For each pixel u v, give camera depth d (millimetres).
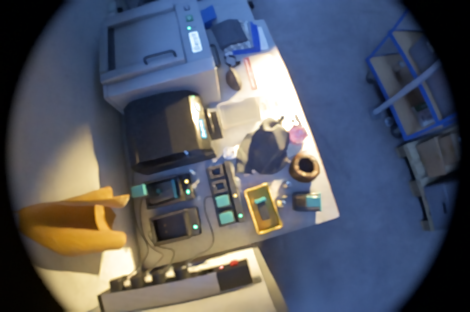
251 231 733
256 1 2169
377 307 1395
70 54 566
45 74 443
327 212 743
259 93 869
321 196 758
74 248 365
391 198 1612
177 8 716
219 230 735
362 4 2171
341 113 1809
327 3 2162
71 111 535
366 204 1607
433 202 1392
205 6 1210
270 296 339
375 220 1573
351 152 1718
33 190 352
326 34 2039
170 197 695
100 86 732
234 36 895
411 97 1627
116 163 733
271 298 324
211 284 383
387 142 1735
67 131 503
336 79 1898
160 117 634
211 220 744
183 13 708
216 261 649
